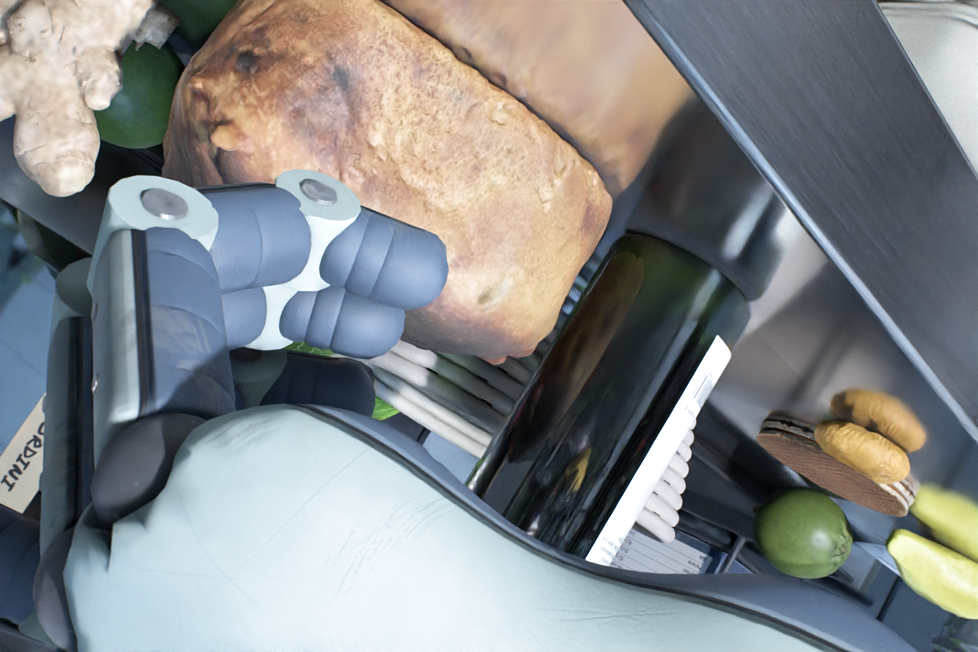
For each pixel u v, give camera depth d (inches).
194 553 3.88
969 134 25.30
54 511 4.63
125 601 4.04
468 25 15.36
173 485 3.98
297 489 3.90
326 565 3.84
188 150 16.41
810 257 16.31
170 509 3.95
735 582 4.16
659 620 3.91
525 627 3.85
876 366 19.14
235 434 4.00
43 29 18.70
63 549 4.49
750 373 24.01
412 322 16.88
